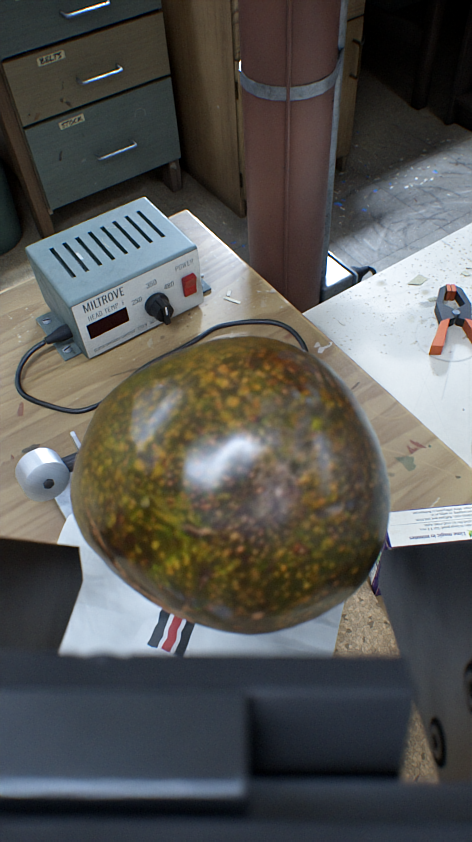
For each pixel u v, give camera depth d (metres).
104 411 0.149
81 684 0.050
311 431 0.126
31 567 0.120
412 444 0.514
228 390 0.129
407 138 2.250
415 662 0.129
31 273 1.914
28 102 1.648
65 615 0.146
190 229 0.701
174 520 0.126
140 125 1.872
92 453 0.145
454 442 0.537
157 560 0.132
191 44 1.766
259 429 0.125
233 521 0.124
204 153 2.016
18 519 0.492
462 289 0.632
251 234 0.723
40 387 0.573
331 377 0.140
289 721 0.051
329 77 0.574
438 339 0.591
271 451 0.124
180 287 0.590
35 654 0.053
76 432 0.540
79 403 0.559
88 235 0.585
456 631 0.106
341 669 0.052
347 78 1.866
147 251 0.567
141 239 0.577
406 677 0.051
